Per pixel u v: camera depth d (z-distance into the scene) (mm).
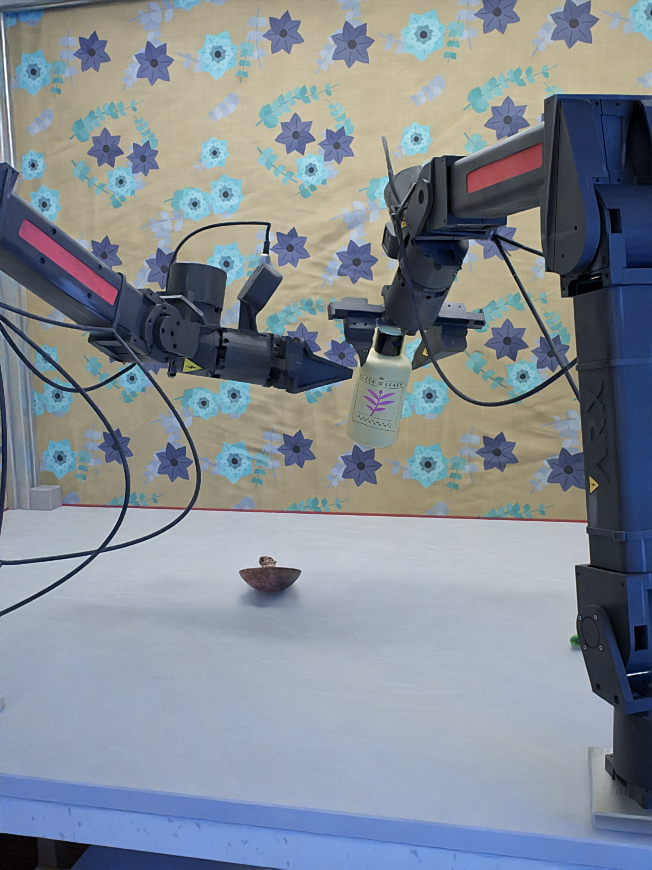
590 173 590
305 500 1468
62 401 1547
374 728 734
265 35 1376
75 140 1473
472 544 1265
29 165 1499
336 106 1366
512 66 1299
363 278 1394
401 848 620
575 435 1351
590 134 598
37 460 1569
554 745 699
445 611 1000
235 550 1266
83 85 1457
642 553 594
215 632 956
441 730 728
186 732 736
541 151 658
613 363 592
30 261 792
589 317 613
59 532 1393
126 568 1194
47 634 963
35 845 2097
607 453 604
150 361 930
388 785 648
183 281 981
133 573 1172
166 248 1463
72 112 1468
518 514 1389
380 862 625
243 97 1398
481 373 1371
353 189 1378
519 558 1192
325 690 807
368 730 731
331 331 1417
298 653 893
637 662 591
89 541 1335
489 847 594
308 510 1469
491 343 1362
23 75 1479
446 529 1349
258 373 1008
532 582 1092
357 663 865
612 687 590
